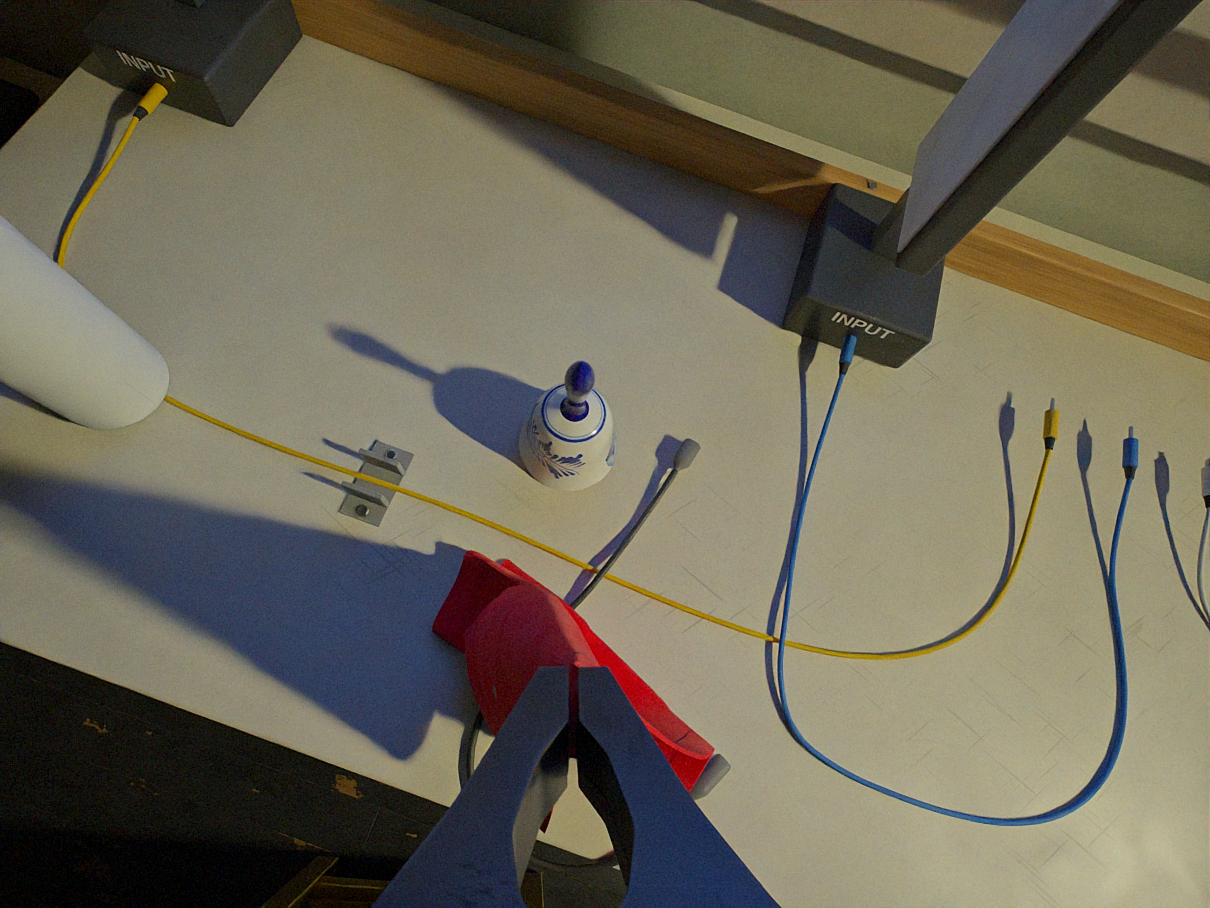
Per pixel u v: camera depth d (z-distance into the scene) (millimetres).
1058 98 298
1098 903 401
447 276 500
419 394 463
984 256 538
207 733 1016
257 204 502
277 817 989
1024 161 330
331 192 514
